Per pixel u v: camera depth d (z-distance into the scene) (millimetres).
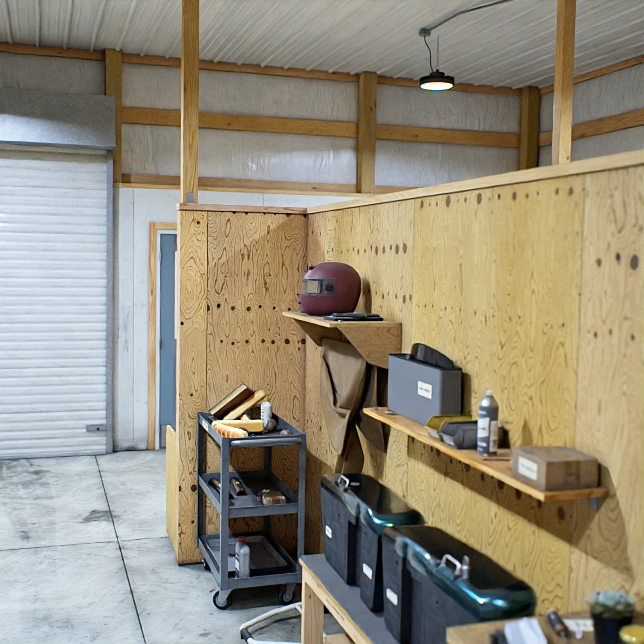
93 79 7884
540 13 6429
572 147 8616
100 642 4071
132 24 6939
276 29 6941
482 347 3132
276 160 8461
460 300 3295
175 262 8047
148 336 8025
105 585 4774
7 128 7183
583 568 2553
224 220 5026
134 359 8001
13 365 7621
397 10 6352
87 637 4122
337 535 3465
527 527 2847
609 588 2437
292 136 8509
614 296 2409
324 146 8604
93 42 7474
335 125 8598
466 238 3246
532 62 7947
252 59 8079
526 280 2846
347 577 3355
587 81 8387
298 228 5166
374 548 3063
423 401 3334
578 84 8522
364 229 4270
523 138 9170
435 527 2939
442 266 3441
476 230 3171
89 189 7750
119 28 7069
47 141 7286
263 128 8377
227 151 8299
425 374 3315
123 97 7976
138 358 8011
